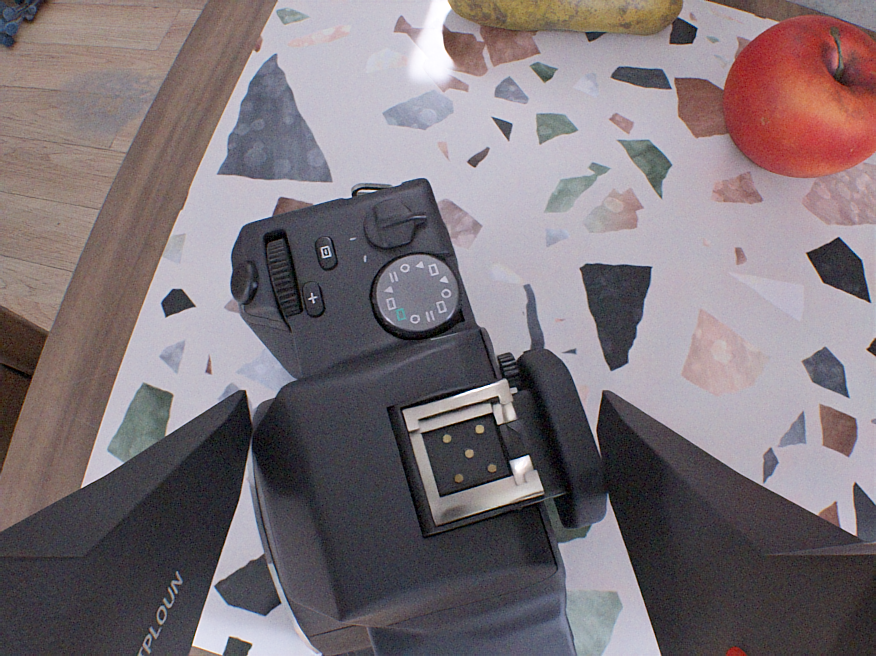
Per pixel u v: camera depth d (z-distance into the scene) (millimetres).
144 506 83
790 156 205
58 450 202
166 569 89
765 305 219
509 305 218
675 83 251
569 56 255
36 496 196
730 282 222
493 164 236
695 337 215
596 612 185
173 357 210
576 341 214
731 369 211
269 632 182
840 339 215
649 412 206
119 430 202
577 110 245
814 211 233
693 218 230
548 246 225
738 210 232
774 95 196
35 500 196
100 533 74
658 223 229
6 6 1174
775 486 198
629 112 245
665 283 221
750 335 215
